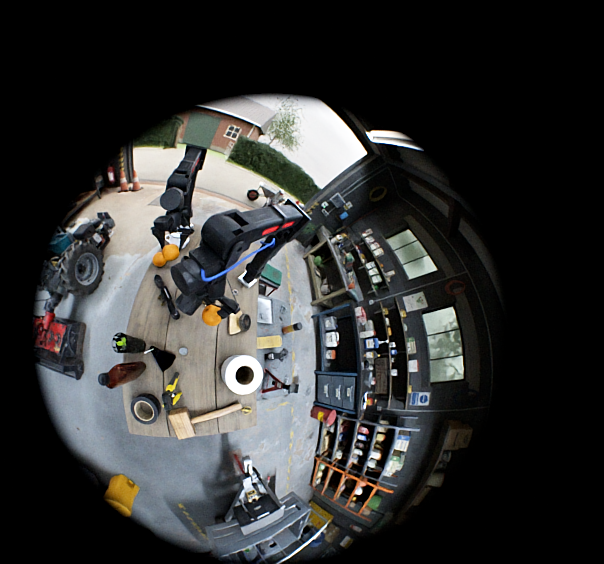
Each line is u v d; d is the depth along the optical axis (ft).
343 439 4.547
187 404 1.142
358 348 4.444
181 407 1.085
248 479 1.835
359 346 4.415
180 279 0.473
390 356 3.910
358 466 3.379
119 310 1.992
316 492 4.268
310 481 4.612
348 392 4.493
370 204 3.927
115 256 1.716
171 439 2.127
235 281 1.903
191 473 1.895
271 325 3.289
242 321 1.630
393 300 4.380
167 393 0.658
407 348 3.263
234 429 1.381
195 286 0.531
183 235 0.838
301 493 3.863
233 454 3.059
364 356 4.684
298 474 4.291
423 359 2.737
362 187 2.968
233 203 5.682
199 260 0.476
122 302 2.072
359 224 5.596
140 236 2.332
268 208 0.525
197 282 0.526
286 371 3.274
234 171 7.235
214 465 2.511
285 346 3.427
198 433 1.088
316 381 6.501
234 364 1.312
